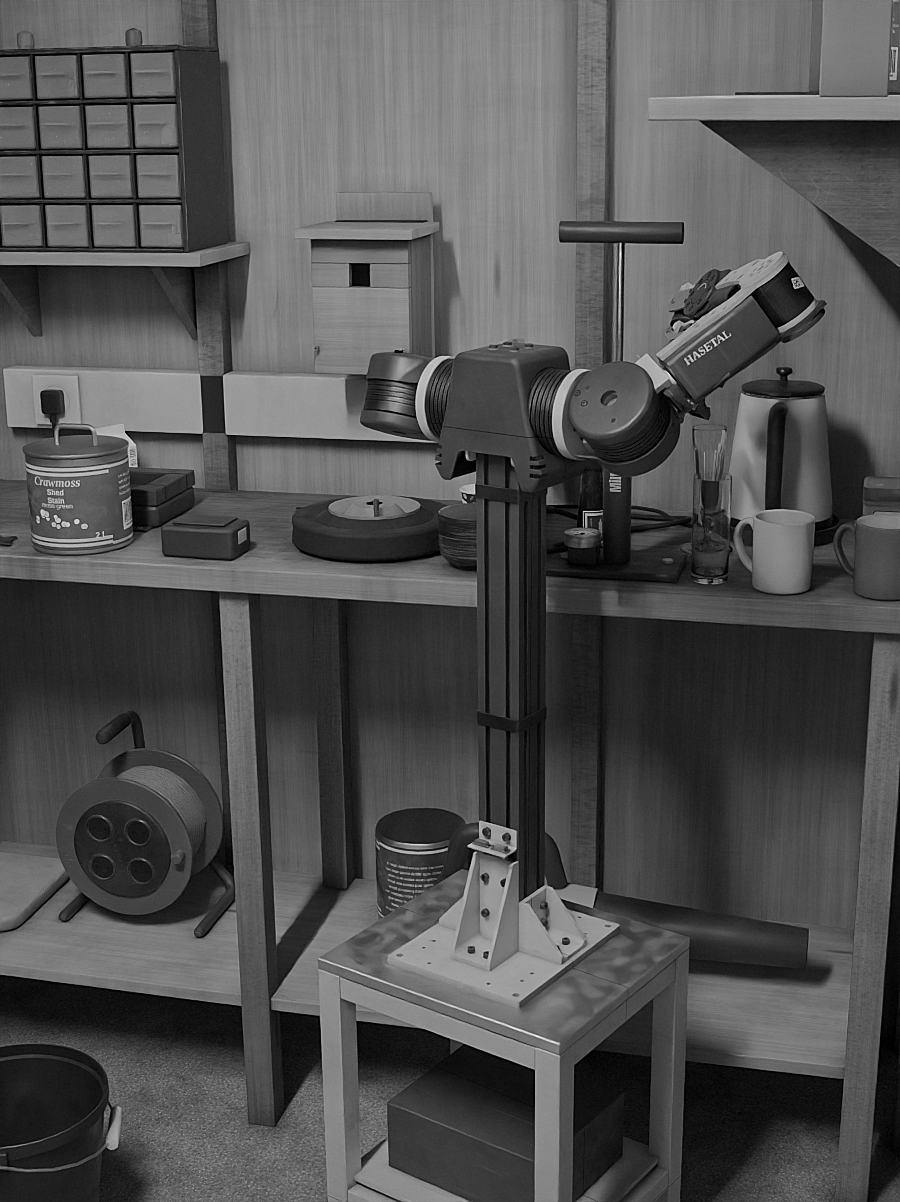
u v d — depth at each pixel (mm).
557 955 2123
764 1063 2393
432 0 2555
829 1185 2462
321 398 2736
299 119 2656
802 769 2754
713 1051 2410
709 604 2194
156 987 2613
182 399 2796
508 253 2635
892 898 2778
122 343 2837
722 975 2618
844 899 2799
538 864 2174
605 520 2297
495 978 2093
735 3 2450
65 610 3007
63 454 2382
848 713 2708
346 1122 2221
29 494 2432
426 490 2778
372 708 2913
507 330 2670
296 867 3038
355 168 2657
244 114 2676
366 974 2126
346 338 2545
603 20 2465
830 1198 2433
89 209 2568
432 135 2613
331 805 2880
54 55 2588
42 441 2475
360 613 2868
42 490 2402
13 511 2686
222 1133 2607
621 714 2804
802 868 2802
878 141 1523
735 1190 2455
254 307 2762
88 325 2843
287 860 3039
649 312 2608
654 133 2530
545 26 2525
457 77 2578
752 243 2541
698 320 1906
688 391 1878
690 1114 2642
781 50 2453
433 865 2723
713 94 2494
